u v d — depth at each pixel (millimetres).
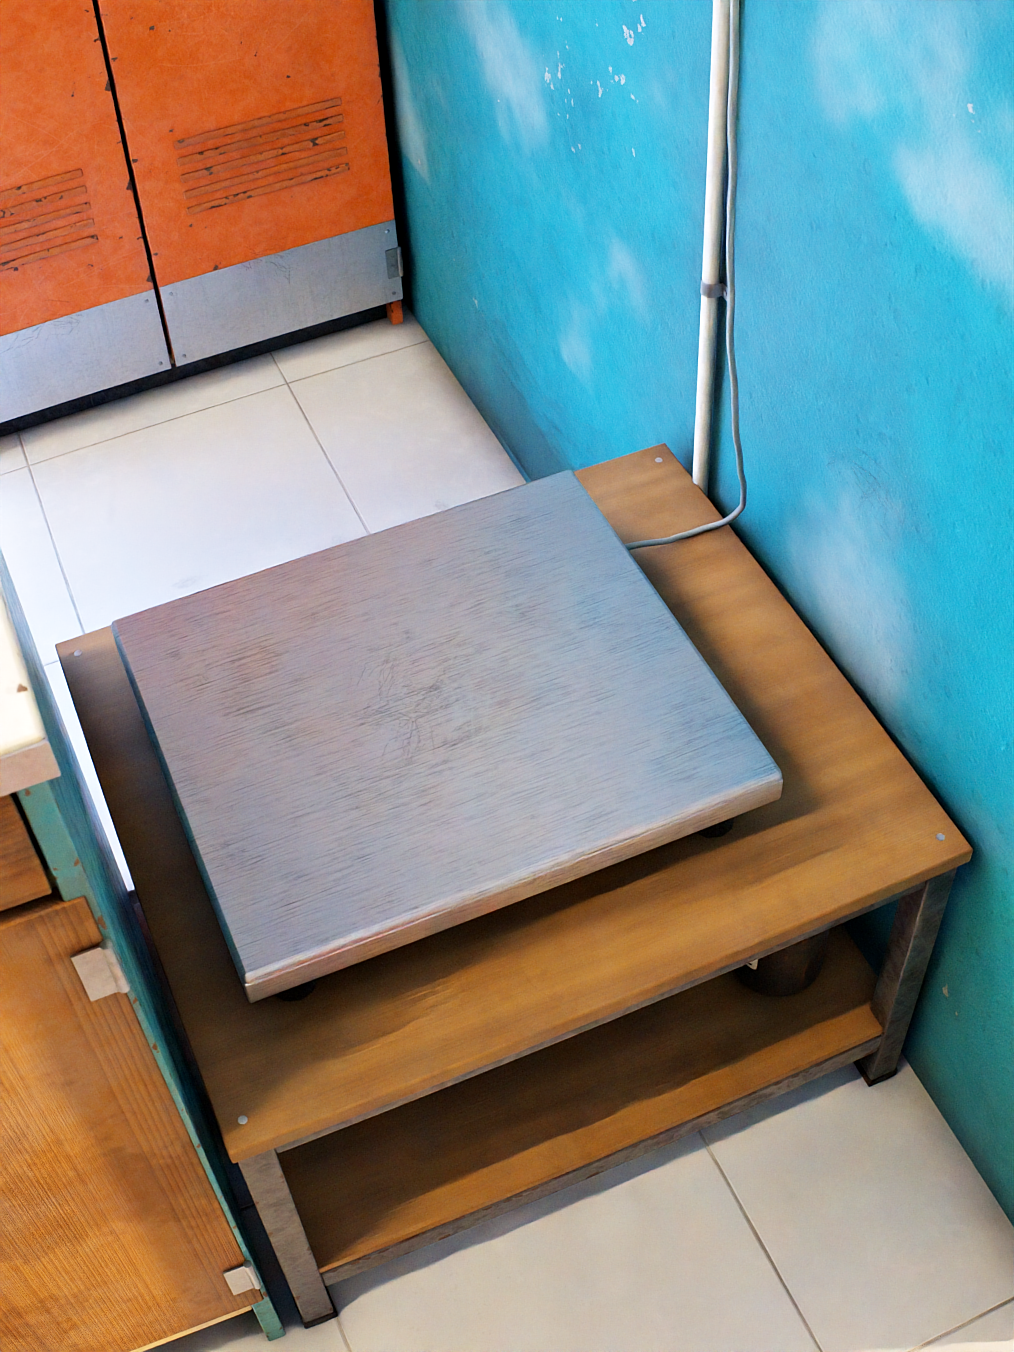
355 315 2481
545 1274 1518
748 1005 1575
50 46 1938
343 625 1410
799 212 1283
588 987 1265
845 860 1330
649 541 1544
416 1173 1477
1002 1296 1475
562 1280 1513
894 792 1373
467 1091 1529
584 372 1881
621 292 1693
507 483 2244
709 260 1431
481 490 2237
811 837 1347
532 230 1881
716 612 1518
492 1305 1500
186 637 1409
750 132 1311
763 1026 1559
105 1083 1065
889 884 1313
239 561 2169
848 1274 1501
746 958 1318
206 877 1245
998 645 1221
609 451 1891
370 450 2303
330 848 1257
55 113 2005
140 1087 1086
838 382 1321
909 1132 1593
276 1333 1475
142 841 1376
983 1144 1529
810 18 1160
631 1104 1512
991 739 1278
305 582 1446
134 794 1409
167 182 2142
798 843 1344
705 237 1417
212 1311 1382
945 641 1298
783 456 1466
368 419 2348
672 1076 1529
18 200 2069
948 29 1009
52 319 2217
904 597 1339
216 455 2313
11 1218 1141
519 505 1498
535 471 2187
